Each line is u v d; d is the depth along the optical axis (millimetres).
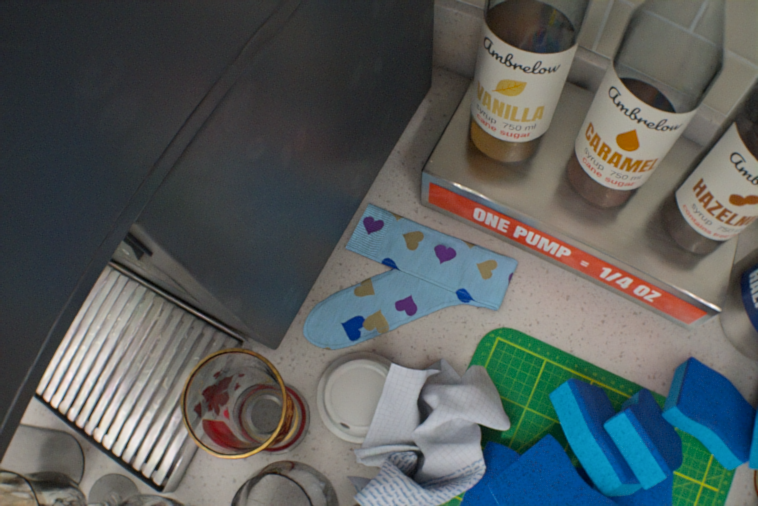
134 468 468
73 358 510
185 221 267
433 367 466
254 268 371
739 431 419
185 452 453
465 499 421
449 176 480
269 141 311
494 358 494
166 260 290
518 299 513
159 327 500
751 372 476
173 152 232
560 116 497
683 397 423
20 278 174
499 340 499
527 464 396
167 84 207
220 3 210
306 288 494
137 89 191
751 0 334
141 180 220
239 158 289
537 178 476
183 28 198
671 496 418
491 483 396
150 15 177
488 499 414
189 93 223
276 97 295
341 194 470
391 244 534
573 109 500
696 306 444
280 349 508
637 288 473
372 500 383
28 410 496
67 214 186
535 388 483
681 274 441
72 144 173
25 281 177
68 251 195
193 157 249
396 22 402
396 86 474
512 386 485
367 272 529
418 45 476
